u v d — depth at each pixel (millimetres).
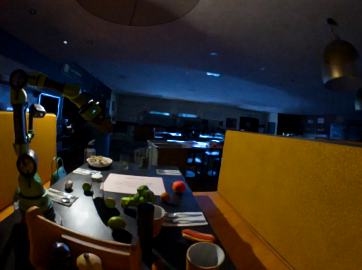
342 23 521
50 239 199
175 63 3245
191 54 2687
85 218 467
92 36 2038
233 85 5663
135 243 188
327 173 364
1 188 459
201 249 313
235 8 1228
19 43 1528
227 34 1809
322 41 1067
